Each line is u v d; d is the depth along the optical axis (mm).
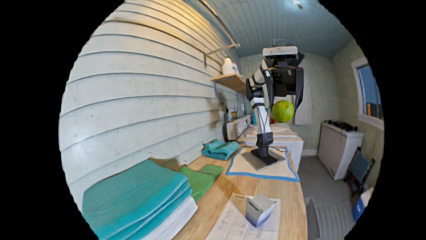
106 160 168
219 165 527
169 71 418
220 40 973
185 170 462
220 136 984
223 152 569
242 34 1022
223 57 1061
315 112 1473
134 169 228
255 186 334
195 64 603
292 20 437
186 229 175
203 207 263
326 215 369
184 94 537
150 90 341
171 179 197
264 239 125
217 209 253
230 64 812
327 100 1242
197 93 648
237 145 692
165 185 176
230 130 866
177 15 313
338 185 610
